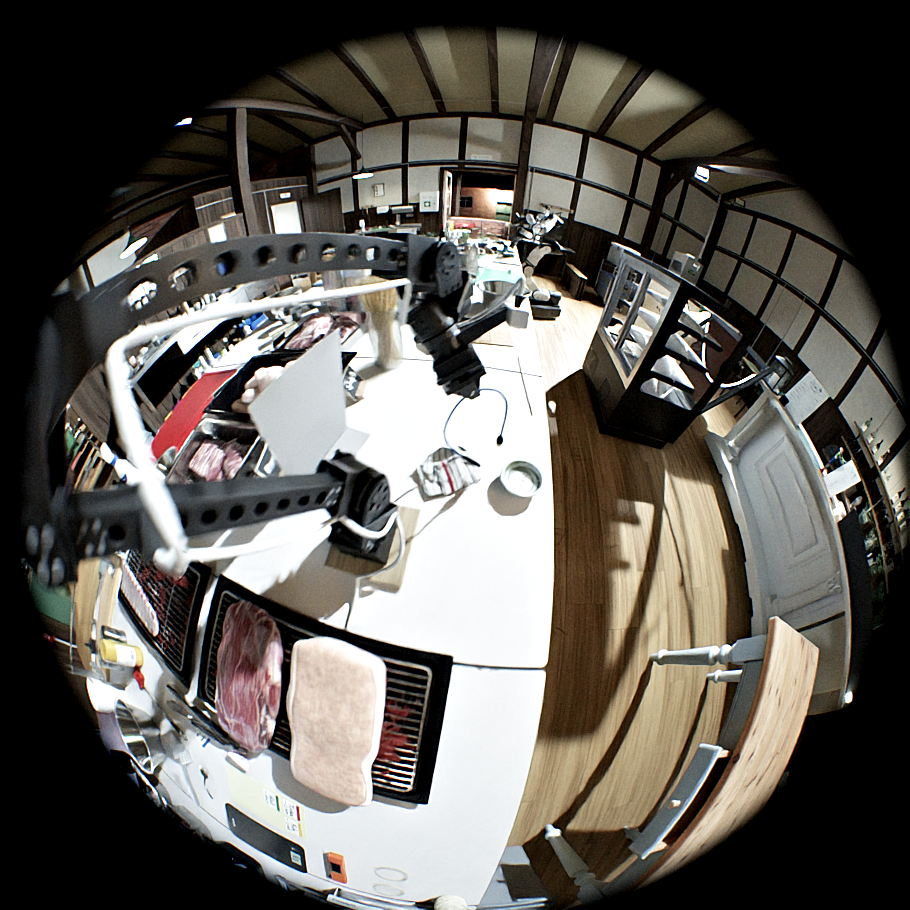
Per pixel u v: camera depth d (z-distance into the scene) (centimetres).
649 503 139.3
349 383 65.0
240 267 7.9
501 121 144.0
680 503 140.3
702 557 117.9
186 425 59.1
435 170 255.6
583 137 139.1
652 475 151.8
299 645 28.4
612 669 87.5
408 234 17.9
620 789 43.1
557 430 167.0
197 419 61.7
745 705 21.2
